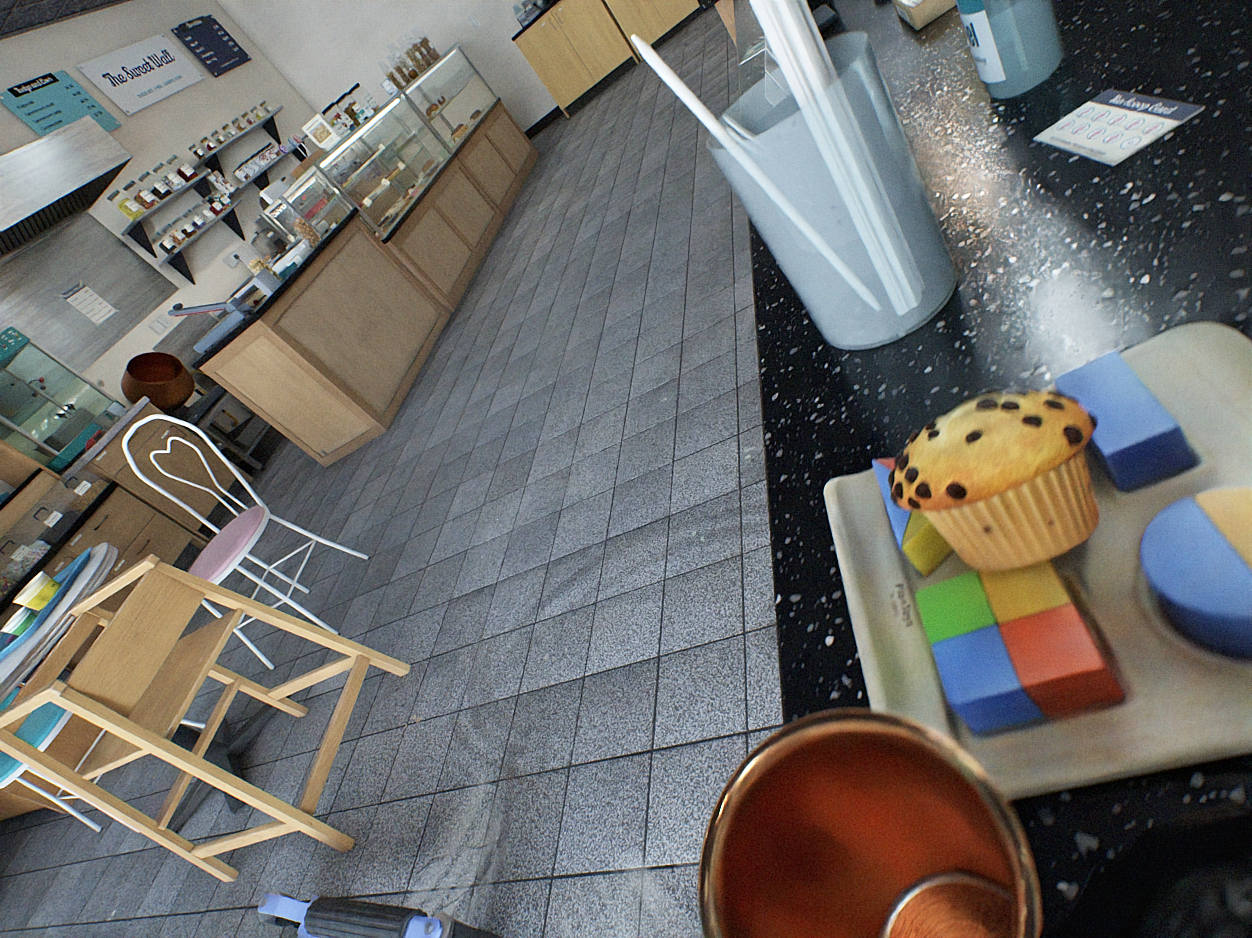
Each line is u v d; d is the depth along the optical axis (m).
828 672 0.312
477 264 5.018
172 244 5.490
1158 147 0.409
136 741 1.423
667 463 1.903
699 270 2.628
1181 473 0.259
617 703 1.433
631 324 2.678
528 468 2.394
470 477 2.640
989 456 0.232
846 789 0.206
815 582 0.350
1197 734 0.209
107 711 1.394
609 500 1.954
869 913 0.230
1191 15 0.476
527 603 1.864
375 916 1.278
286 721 2.241
